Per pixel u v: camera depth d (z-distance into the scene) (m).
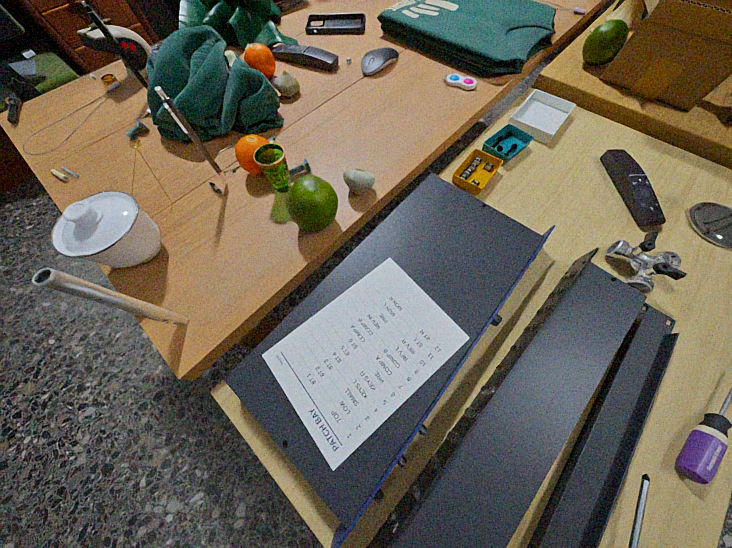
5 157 1.398
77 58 1.365
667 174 0.447
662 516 0.257
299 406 0.271
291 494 0.273
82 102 0.517
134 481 0.882
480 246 0.349
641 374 0.310
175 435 0.937
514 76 0.515
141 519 0.838
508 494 0.236
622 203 0.423
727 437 0.267
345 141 0.447
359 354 0.292
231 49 0.589
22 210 1.416
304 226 0.331
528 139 0.476
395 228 0.365
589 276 0.326
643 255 0.350
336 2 0.677
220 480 0.877
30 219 1.388
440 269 0.336
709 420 0.280
